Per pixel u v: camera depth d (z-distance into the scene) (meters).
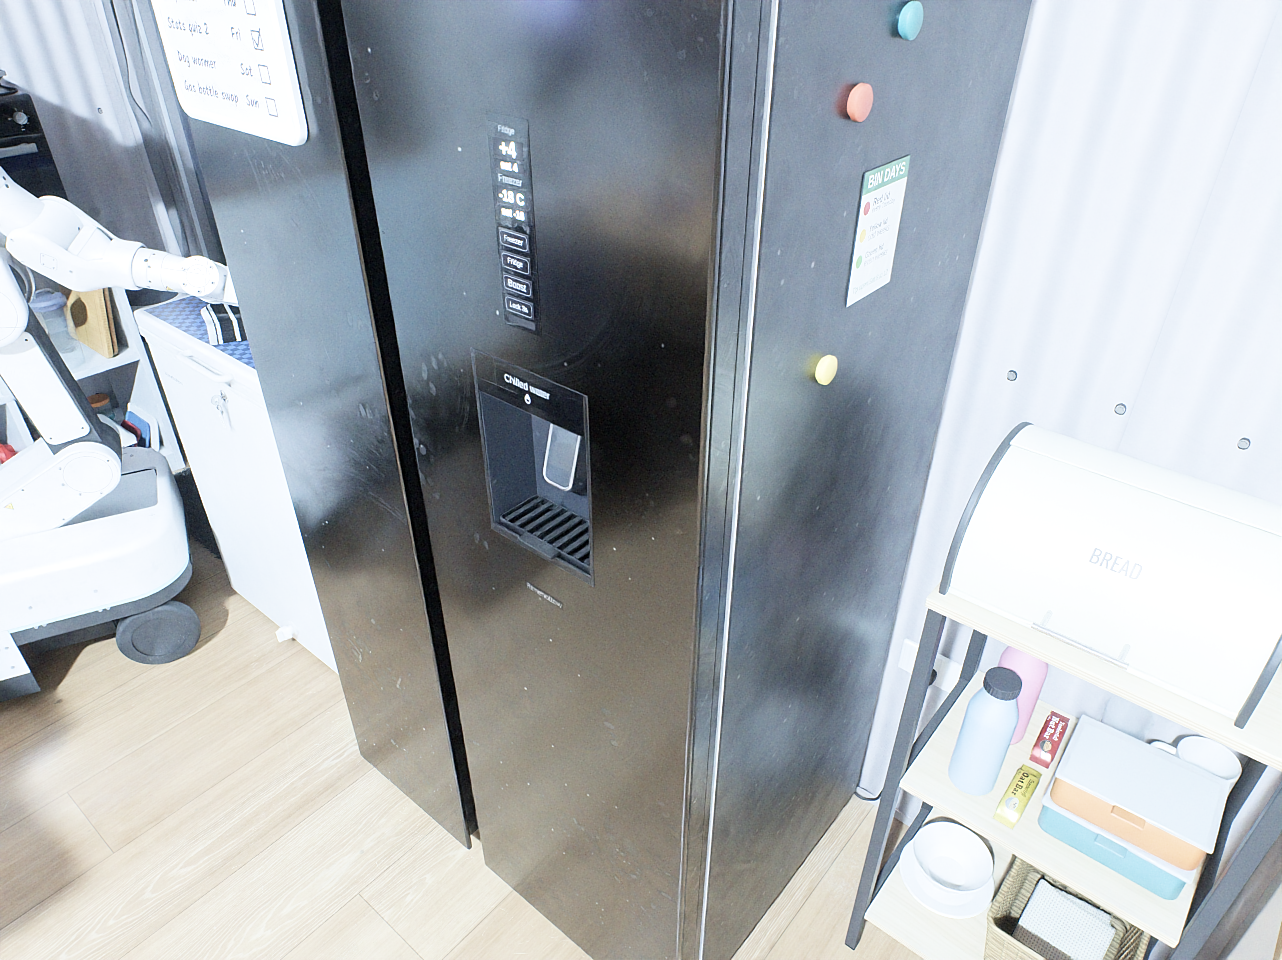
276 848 1.785
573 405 0.903
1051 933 1.482
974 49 0.952
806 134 0.749
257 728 2.042
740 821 1.310
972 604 1.138
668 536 0.898
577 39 0.701
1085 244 1.139
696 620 0.934
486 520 1.121
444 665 1.486
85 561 1.968
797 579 1.124
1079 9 1.031
